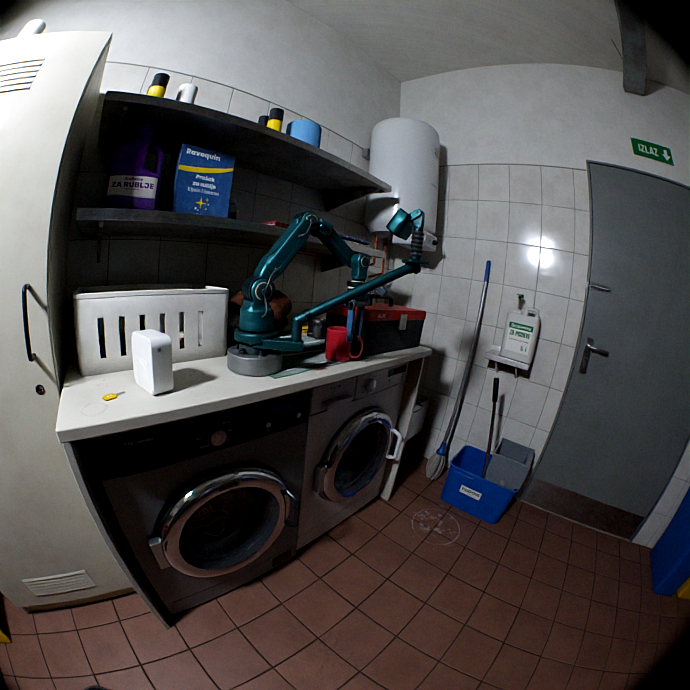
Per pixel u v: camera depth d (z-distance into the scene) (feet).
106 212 1.674
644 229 2.320
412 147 4.089
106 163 2.217
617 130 2.039
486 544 3.536
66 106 0.909
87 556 1.703
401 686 1.443
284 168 3.446
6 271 1.041
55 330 1.588
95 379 1.752
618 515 2.763
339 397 3.125
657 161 1.599
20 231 1.046
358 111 4.547
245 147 2.733
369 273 6.002
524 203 3.995
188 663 1.498
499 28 2.133
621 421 3.014
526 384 4.456
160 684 1.089
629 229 2.566
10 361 1.179
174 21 1.720
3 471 1.125
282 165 3.332
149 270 3.044
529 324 3.941
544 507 4.070
